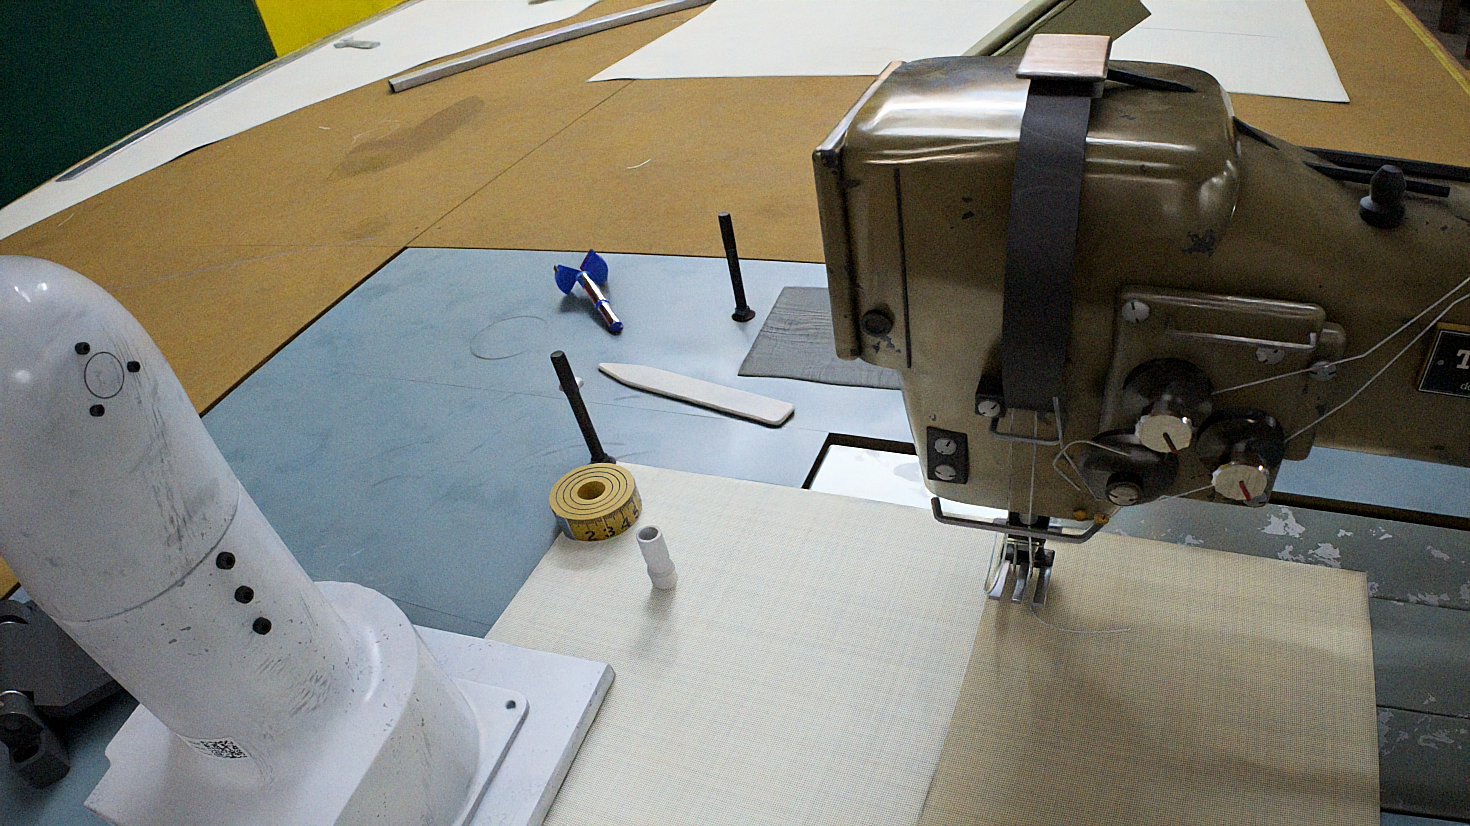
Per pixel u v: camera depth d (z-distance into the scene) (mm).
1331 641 371
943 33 1180
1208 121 239
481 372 656
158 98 2618
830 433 543
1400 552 401
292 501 570
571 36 1470
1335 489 441
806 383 584
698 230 784
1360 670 356
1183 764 341
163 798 299
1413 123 795
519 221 864
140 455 230
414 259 837
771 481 516
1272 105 859
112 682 437
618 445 563
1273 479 273
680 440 558
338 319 765
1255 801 321
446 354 685
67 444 208
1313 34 1049
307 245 921
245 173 1199
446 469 571
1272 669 366
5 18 2064
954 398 312
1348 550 409
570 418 593
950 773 357
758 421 561
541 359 656
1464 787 302
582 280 703
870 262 284
